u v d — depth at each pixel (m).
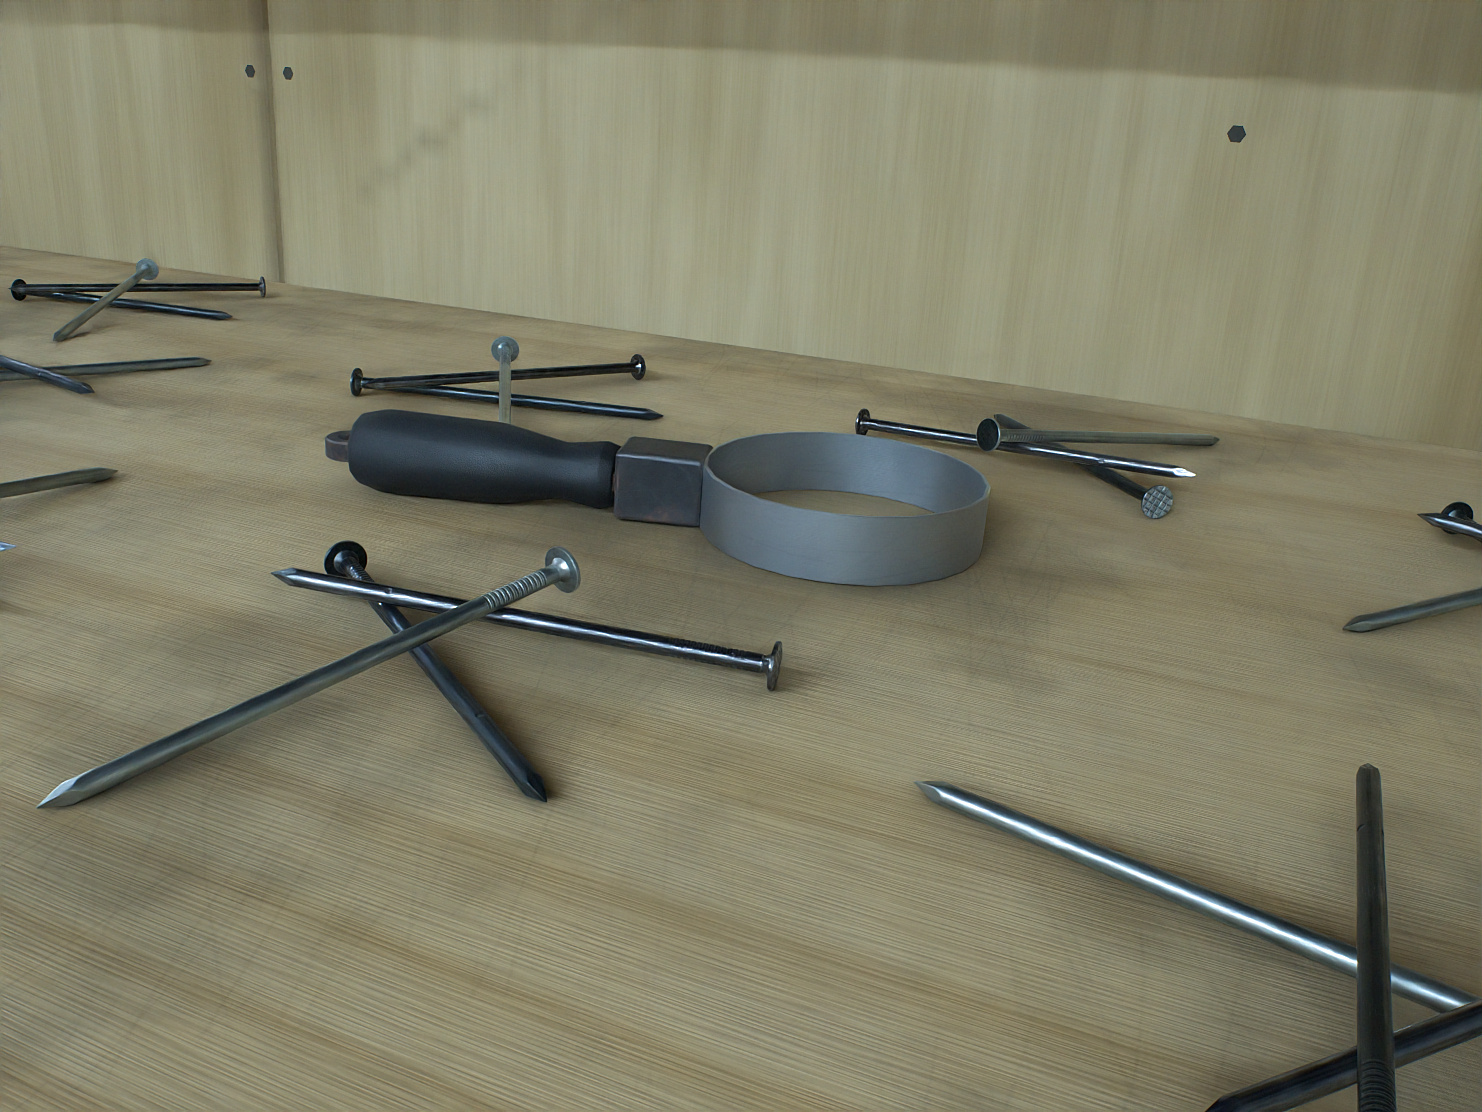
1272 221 0.627
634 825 0.263
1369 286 0.618
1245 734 0.314
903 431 0.540
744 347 0.722
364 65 0.808
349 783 0.272
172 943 0.220
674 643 0.324
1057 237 0.670
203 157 0.882
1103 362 0.680
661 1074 0.198
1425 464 0.563
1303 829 0.274
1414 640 0.375
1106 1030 0.212
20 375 0.562
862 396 0.626
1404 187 0.599
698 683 0.325
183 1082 0.190
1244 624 0.380
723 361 0.685
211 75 0.858
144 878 0.237
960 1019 0.213
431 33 0.782
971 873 0.253
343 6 0.801
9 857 0.240
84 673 0.312
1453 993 0.212
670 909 0.237
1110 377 0.681
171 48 0.865
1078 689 0.333
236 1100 0.188
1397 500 0.509
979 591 0.394
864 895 0.244
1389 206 0.604
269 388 0.582
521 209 0.794
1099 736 0.309
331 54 0.815
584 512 0.443
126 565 0.378
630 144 0.751
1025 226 0.675
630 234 0.769
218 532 0.407
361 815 0.261
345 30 0.806
